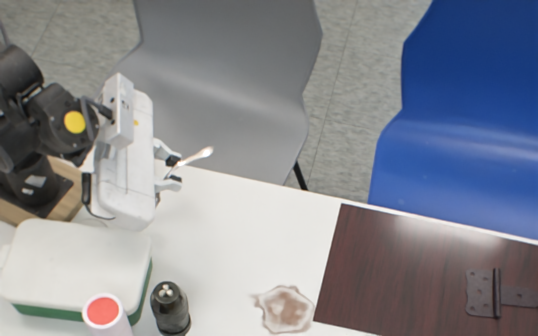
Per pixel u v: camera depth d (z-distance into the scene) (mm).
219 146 1542
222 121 1572
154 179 962
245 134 1556
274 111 1567
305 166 2093
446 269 1111
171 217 1124
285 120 1557
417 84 1499
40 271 996
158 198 1012
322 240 1123
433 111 1545
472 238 1139
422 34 1402
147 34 1562
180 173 1161
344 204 1151
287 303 1071
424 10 2400
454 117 1556
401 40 2334
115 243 1022
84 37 2254
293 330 1053
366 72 2265
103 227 1033
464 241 1135
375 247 1120
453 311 1080
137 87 1581
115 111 860
